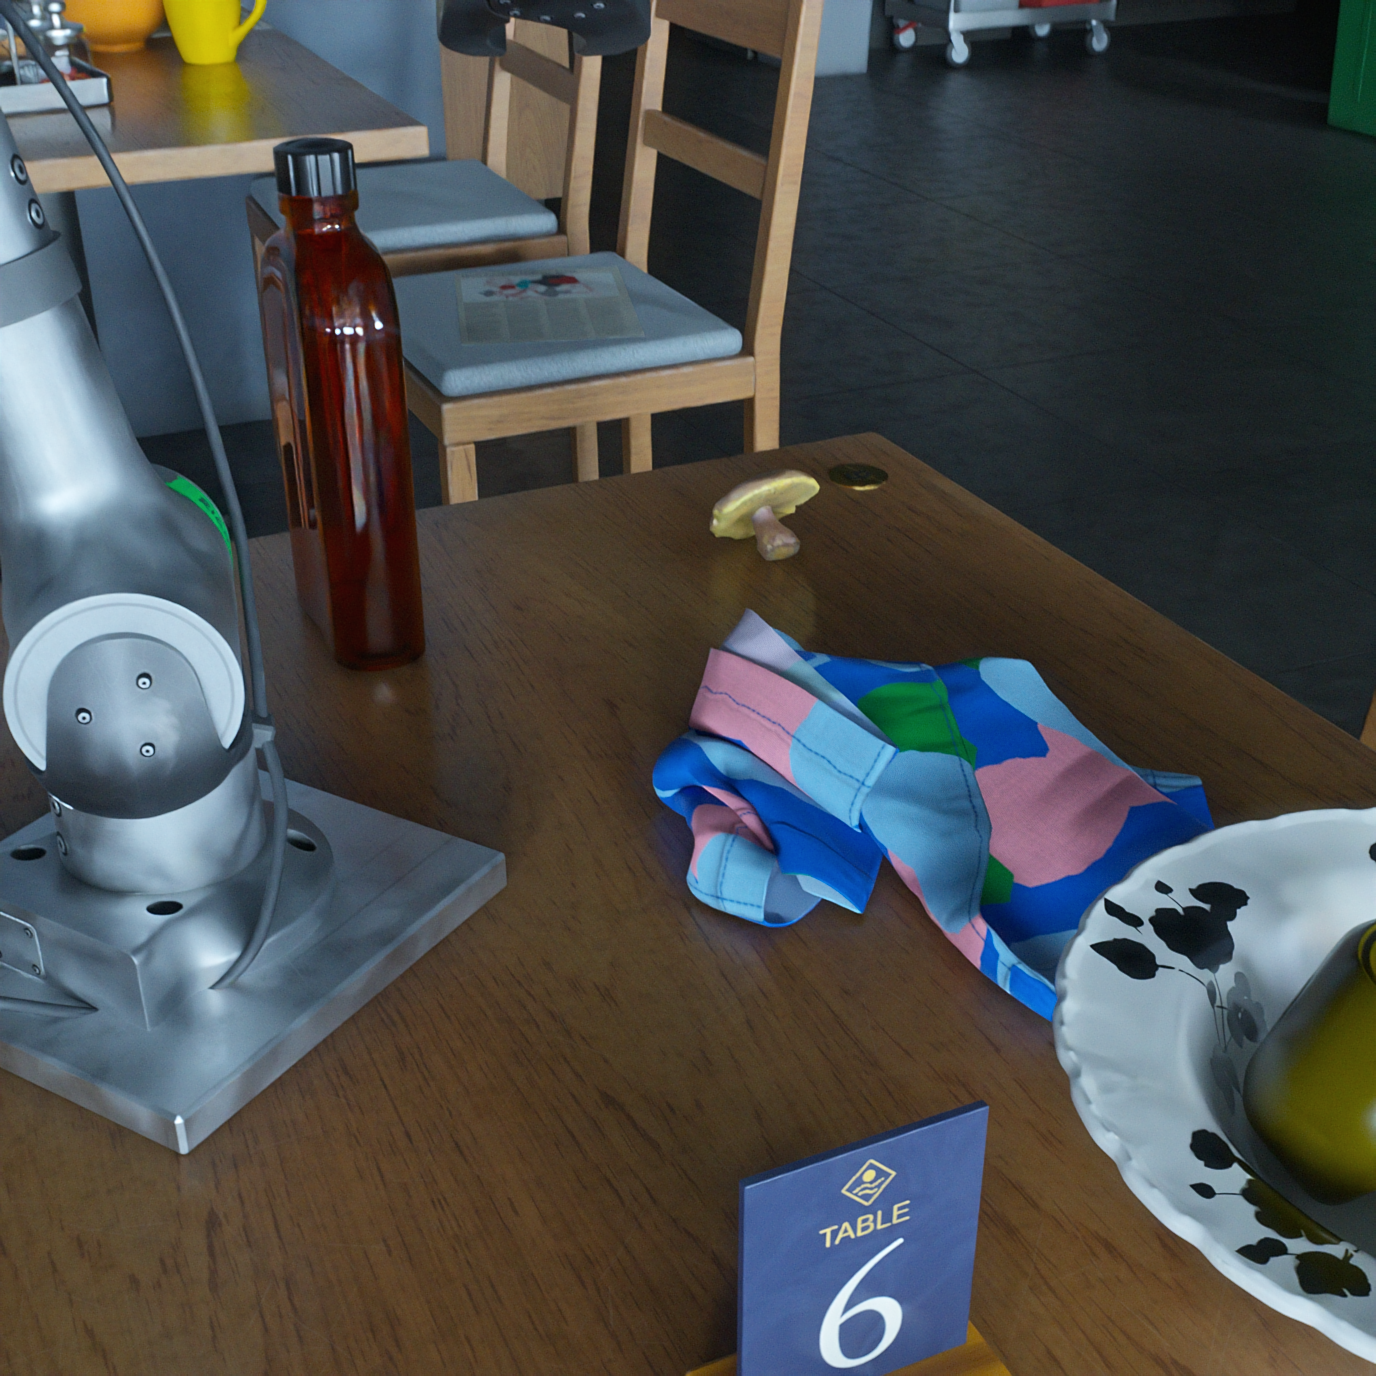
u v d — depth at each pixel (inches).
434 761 28.34
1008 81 236.86
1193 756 28.37
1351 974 18.19
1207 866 21.95
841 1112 21.27
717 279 156.94
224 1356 18.18
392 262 100.35
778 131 80.50
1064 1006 19.46
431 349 81.66
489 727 29.27
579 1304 18.75
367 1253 19.38
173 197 118.09
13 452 20.03
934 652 31.49
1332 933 21.76
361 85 77.92
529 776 27.93
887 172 191.92
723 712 27.25
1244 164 194.43
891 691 27.24
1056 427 124.85
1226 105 222.39
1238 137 206.30
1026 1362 18.07
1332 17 282.50
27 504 20.36
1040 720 27.05
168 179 67.62
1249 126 211.52
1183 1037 19.59
